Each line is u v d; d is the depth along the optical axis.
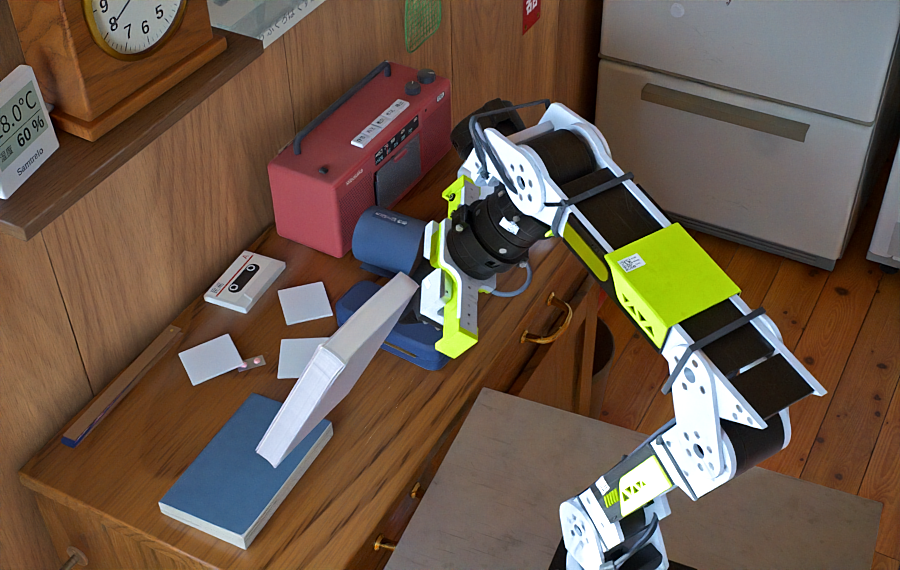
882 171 2.975
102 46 1.087
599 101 2.666
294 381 1.424
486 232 1.002
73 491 1.305
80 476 1.320
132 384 1.422
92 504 1.291
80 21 1.063
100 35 1.079
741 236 2.749
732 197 2.646
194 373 1.432
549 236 0.997
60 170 1.087
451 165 1.748
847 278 2.676
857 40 2.281
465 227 1.011
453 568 1.216
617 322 2.582
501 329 1.484
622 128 2.679
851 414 2.370
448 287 1.026
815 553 1.221
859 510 1.261
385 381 1.421
